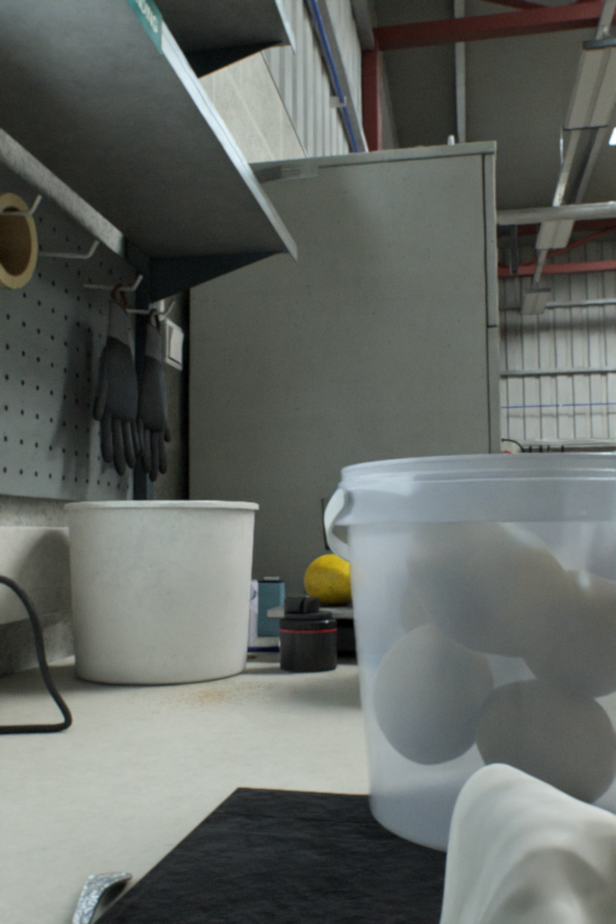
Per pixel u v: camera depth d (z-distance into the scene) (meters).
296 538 1.640
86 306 1.266
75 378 1.225
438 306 1.624
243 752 0.654
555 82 8.517
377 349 1.639
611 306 13.052
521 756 0.451
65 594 1.100
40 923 0.367
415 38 6.207
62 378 1.186
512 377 13.244
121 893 0.397
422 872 0.408
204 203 1.225
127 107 0.950
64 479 1.184
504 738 0.454
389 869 0.412
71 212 1.273
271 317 1.683
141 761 0.630
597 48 5.831
